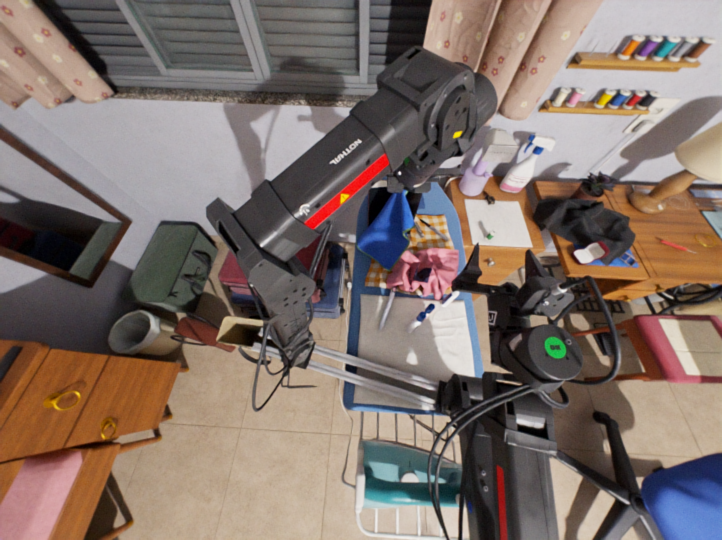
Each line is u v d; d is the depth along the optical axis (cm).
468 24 57.7
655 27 64.2
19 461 67.5
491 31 62.2
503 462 29.0
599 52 69.2
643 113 79.0
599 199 98.0
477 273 36.5
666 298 130.6
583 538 107.5
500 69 63.1
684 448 122.6
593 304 157.3
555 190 100.1
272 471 117.4
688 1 59.7
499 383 32.1
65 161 108.0
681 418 128.6
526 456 28.0
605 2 60.6
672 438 124.5
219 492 113.8
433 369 59.2
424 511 111.2
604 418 123.6
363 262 72.8
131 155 111.8
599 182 87.4
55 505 79.4
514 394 27.7
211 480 115.7
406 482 41.8
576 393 133.7
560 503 112.8
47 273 103.9
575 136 92.1
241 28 71.2
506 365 30.2
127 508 111.0
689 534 71.5
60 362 75.6
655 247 87.7
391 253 65.0
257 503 112.1
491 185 106.6
